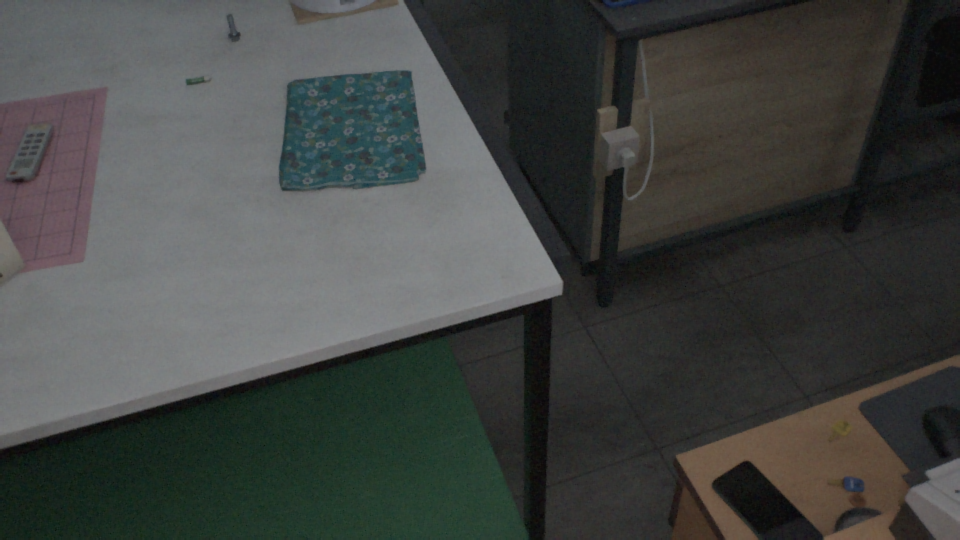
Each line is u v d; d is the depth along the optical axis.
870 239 2.559
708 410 2.167
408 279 1.225
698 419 2.150
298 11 1.726
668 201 2.366
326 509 1.758
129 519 1.756
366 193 1.354
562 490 2.029
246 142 1.454
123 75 1.609
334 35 1.676
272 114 1.506
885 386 1.343
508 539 1.700
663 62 2.041
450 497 1.768
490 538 1.703
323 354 1.155
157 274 1.249
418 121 1.474
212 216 1.330
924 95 2.935
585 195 2.268
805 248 2.540
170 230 1.312
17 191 1.385
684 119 2.185
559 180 2.425
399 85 1.532
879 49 2.256
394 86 1.533
